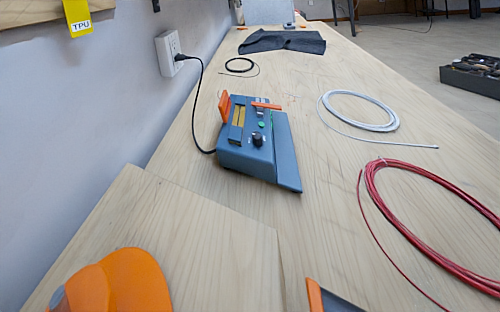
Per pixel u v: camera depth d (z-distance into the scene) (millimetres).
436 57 1714
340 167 257
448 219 190
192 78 580
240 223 169
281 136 310
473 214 190
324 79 467
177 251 158
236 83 522
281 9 1171
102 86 276
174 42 437
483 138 261
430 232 183
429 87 1357
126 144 302
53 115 211
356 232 192
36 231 183
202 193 255
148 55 389
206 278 140
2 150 169
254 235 159
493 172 221
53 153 206
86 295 108
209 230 168
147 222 183
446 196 207
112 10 315
